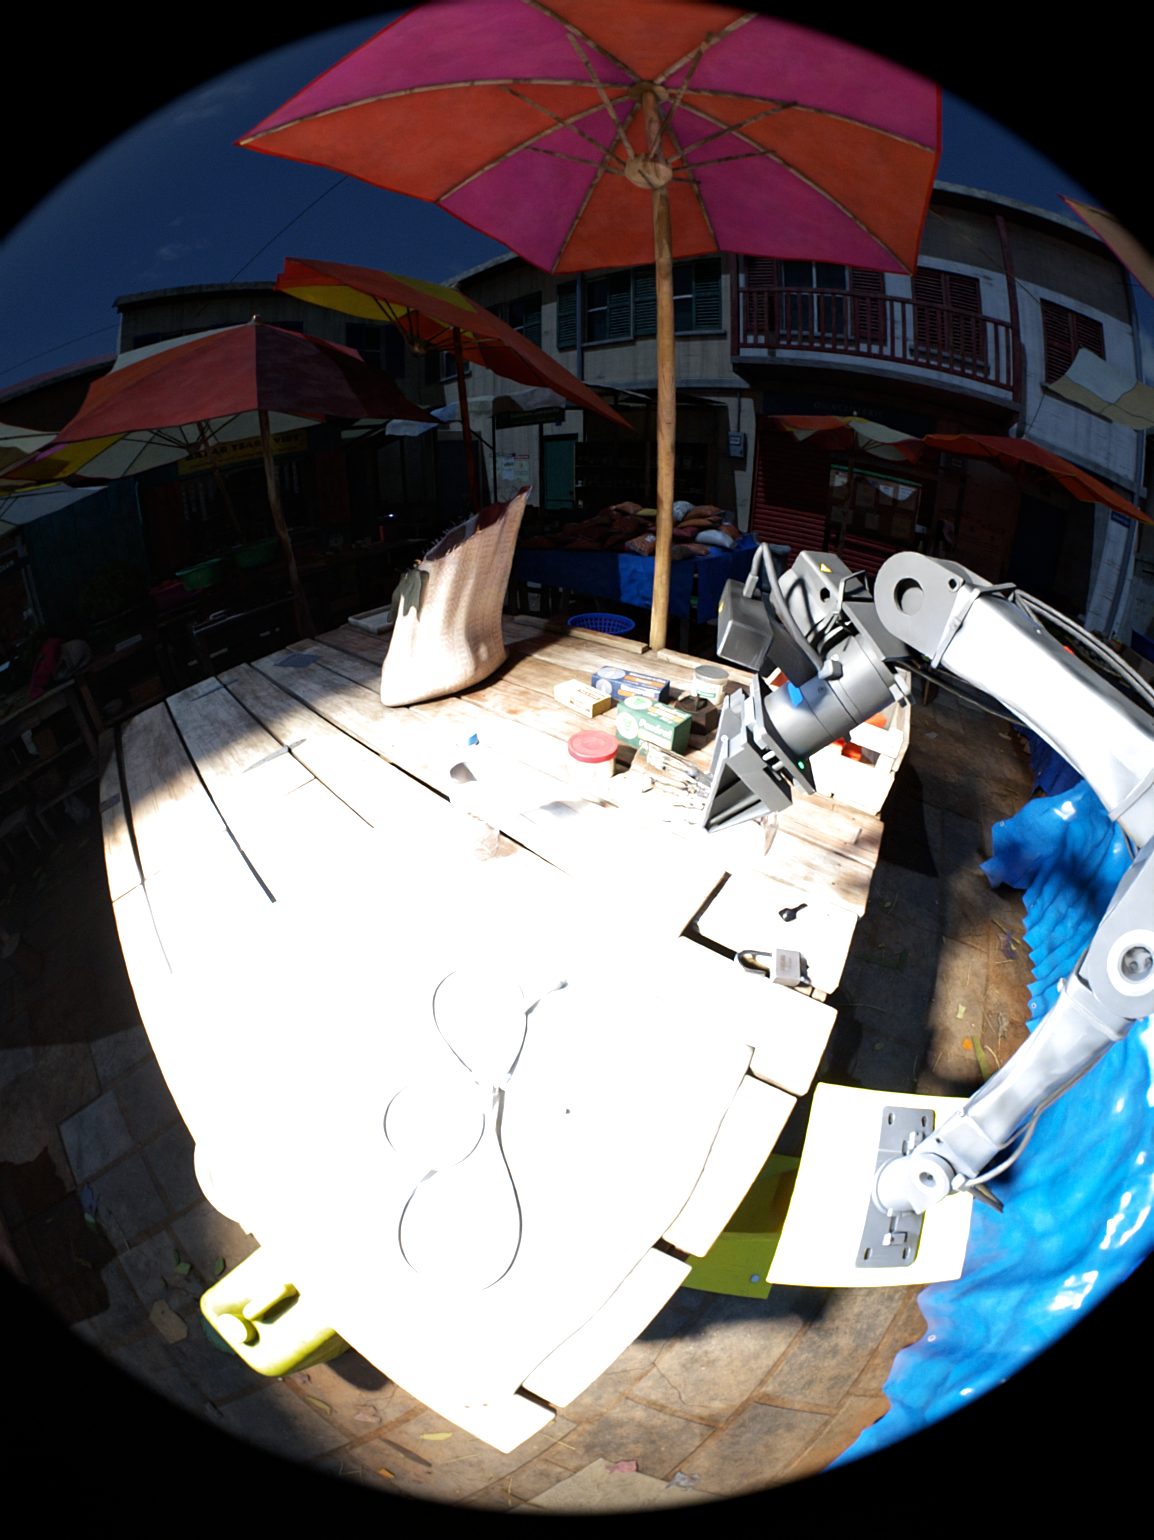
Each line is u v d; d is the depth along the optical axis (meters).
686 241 0.955
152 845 0.619
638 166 0.465
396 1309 0.168
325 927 0.530
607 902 0.585
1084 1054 0.105
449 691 1.051
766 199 0.634
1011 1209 0.312
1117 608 2.568
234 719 1.012
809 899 0.571
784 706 0.327
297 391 1.458
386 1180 0.281
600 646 1.361
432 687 1.021
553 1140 0.331
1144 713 0.109
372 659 1.307
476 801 0.577
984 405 2.496
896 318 2.805
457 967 0.491
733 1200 0.267
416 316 2.114
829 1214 0.240
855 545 4.032
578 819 0.697
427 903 0.572
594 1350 0.148
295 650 1.422
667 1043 0.417
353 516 6.061
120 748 0.939
